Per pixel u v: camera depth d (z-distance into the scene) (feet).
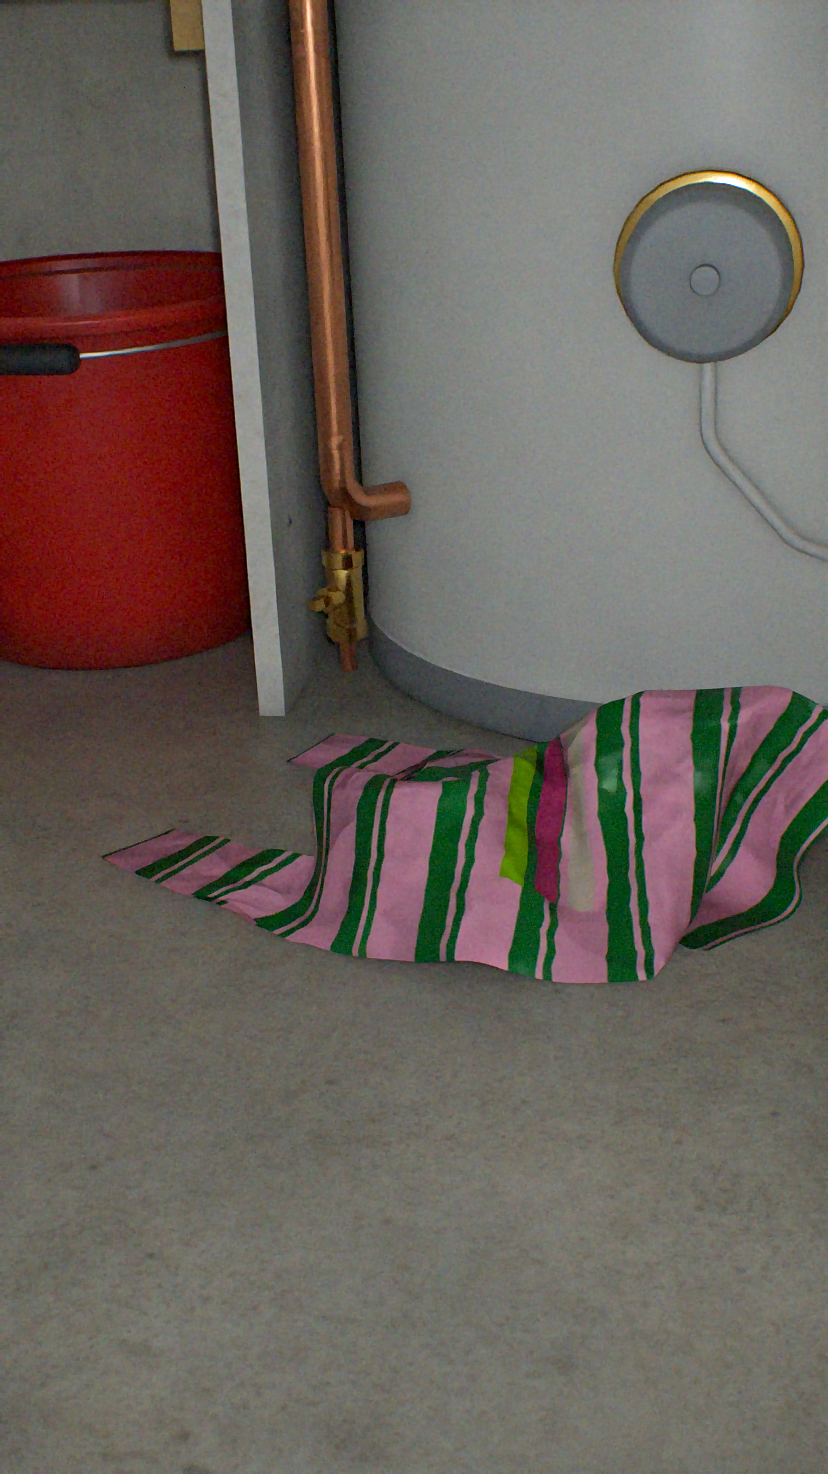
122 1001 3.299
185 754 4.267
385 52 3.973
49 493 4.563
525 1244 2.648
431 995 3.268
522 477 4.022
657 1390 2.377
